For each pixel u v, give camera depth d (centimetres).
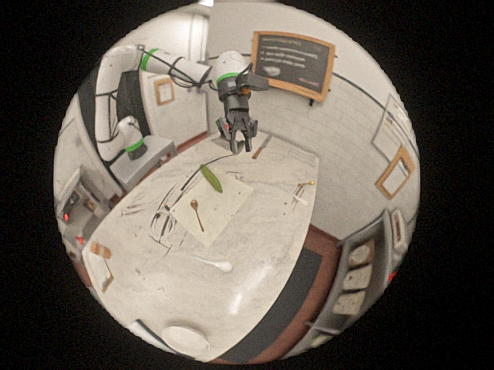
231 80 24.0
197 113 206.2
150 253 27.9
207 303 20.5
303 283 80.7
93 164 72.9
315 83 43.2
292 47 32.0
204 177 52.3
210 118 111.2
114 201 122.9
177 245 32.0
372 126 32.6
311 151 75.7
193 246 32.6
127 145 45.0
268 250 33.5
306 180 56.0
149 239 31.1
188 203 42.9
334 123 52.4
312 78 42.0
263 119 82.9
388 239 25.3
